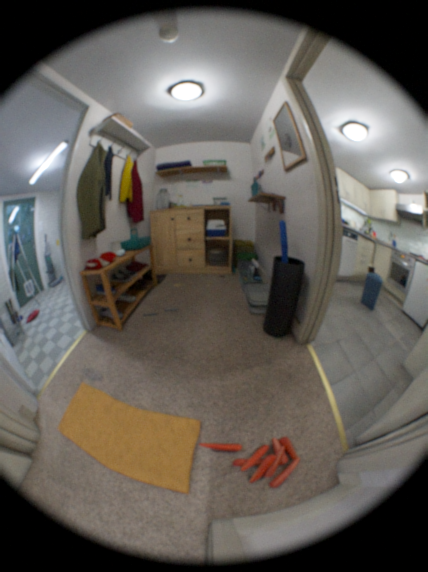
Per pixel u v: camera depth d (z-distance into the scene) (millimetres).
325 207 487
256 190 1595
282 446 220
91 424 271
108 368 646
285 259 843
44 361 463
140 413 429
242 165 1706
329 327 882
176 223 1747
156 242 1864
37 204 997
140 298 1312
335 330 832
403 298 571
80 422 246
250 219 2061
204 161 1536
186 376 674
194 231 1775
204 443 316
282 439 263
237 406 499
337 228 500
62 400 301
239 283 1716
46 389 287
